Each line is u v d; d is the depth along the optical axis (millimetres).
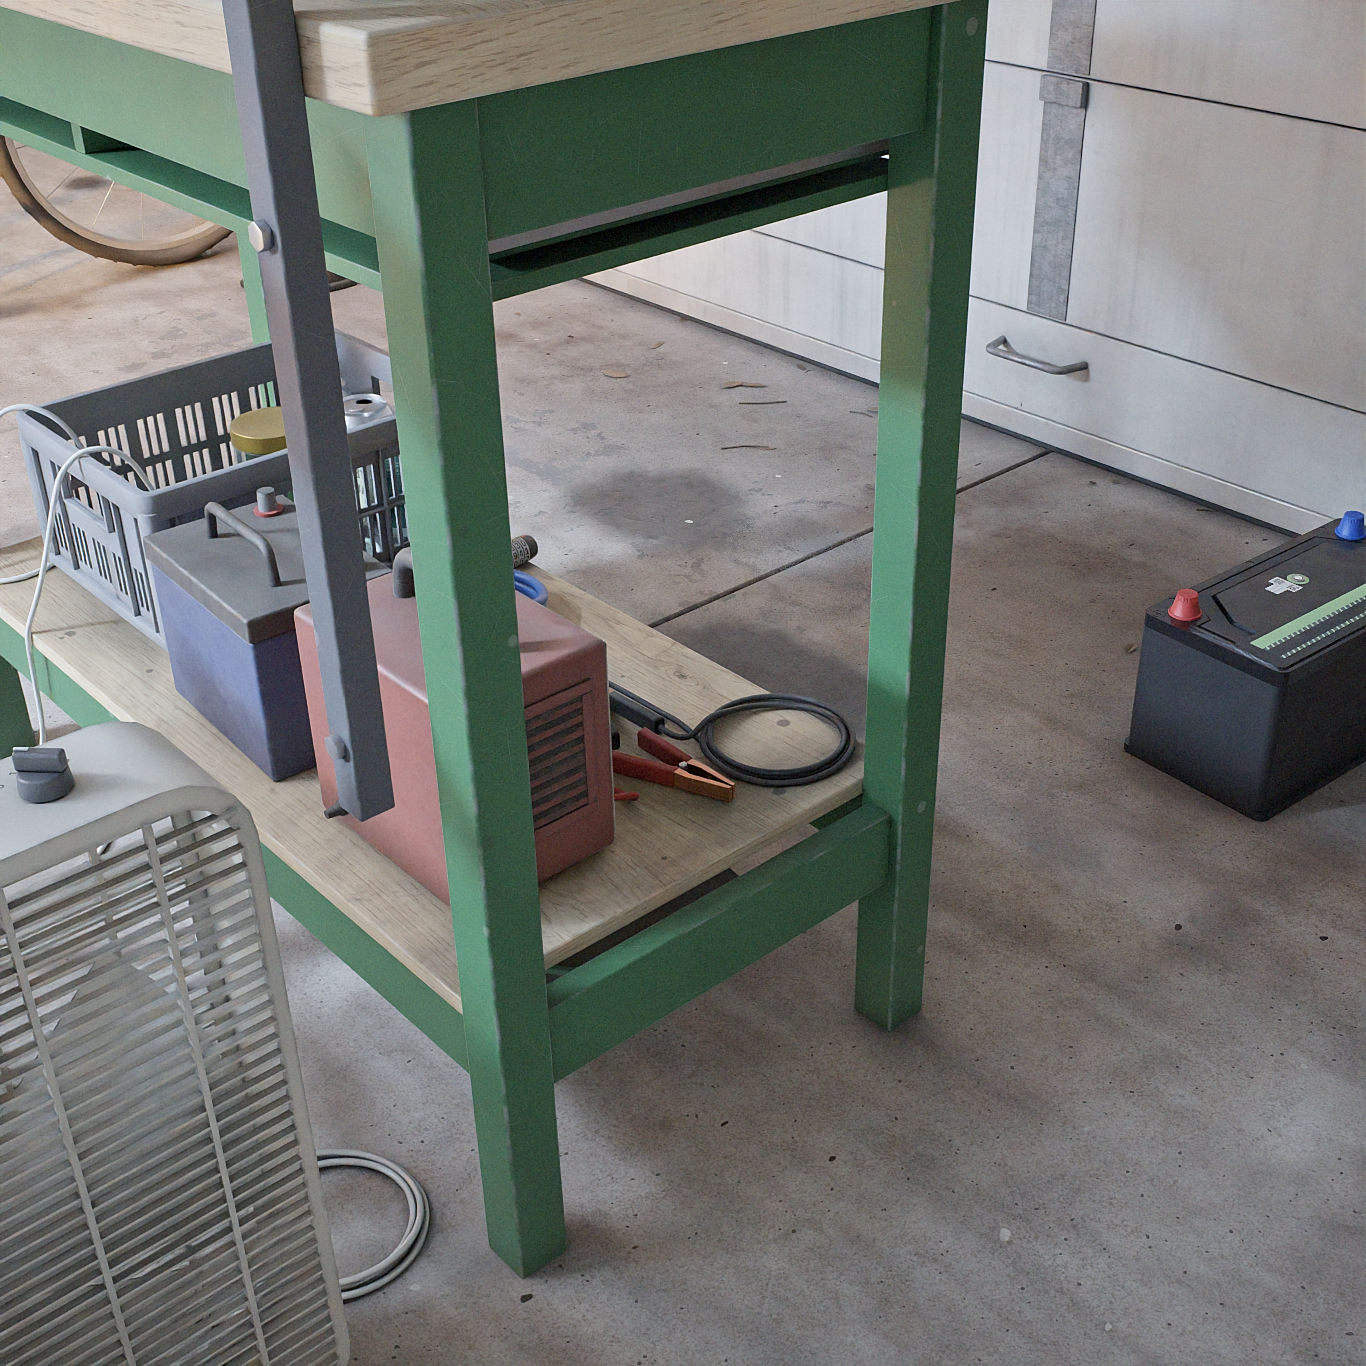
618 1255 1319
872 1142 1413
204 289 3333
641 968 1268
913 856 1439
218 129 1035
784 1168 1391
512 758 1082
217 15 871
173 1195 1018
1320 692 1753
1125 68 2261
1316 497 2275
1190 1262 1303
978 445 2620
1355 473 2220
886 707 1368
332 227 1088
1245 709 1743
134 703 1551
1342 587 1837
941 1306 1273
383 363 1817
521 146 925
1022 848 1751
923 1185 1373
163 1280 1043
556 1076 1250
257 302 1936
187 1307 1057
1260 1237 1322
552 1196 1285
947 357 1218
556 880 1317
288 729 1422
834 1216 1348
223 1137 1023
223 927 1061
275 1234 1088
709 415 2742
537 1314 1274
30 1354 1047
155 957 1631
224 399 2842
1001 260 2530
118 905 910
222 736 1501
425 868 1280
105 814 892
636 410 2765
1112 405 2472
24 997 893
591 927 1269
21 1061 1027
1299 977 1575
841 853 1384
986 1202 1357
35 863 871
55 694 1704
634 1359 1239
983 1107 1444
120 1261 1008
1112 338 2434
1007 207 2487
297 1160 1073
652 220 1087
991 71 2423
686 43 899
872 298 2752
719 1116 1442
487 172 917
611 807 1320
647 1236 1335
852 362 2835
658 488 2510
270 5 803
